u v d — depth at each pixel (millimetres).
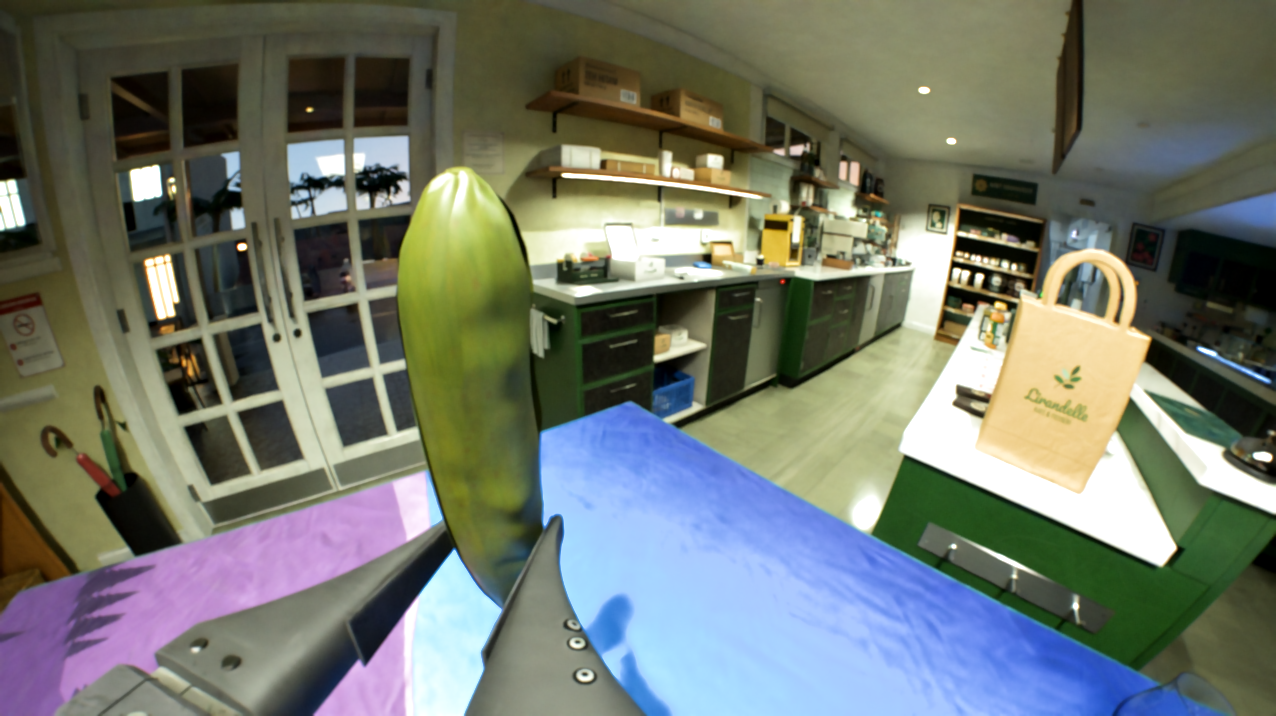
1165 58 578
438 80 1279
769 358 2759
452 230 70
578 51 1612
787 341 2853
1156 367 2017
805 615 385
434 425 88
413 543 106
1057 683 213
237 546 381
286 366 1313
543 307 1774
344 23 951
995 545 458
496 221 77
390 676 286
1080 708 177
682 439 763
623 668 333
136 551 716
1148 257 2161
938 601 367
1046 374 393
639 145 2043
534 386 111
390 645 320
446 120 1363
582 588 432
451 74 1292
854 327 3447
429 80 1327
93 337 636
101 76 452
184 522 983
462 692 288
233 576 333
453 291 73
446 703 273
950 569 526
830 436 2258
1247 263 1192
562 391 1810
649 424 816
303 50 936
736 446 2174
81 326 602
